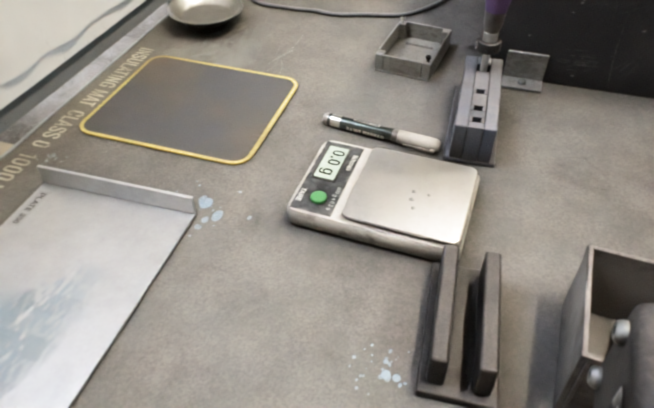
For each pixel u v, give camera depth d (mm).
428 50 823
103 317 489
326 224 552
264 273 529
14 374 451
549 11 706
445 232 528
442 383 437
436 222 537
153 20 2795
